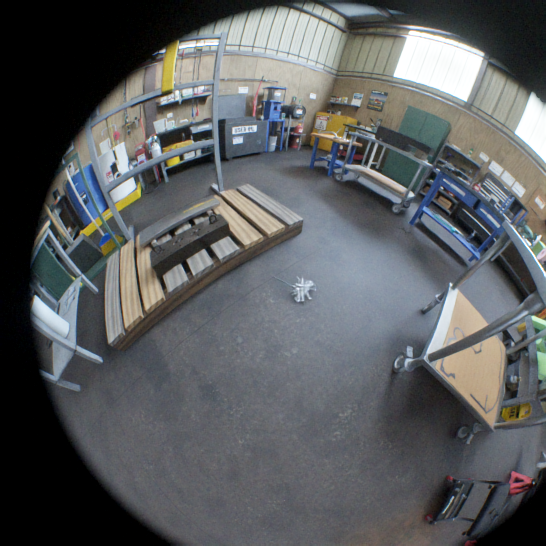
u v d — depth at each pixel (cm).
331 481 47.8
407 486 45.4
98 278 63.8
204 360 68.5
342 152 308.6
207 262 83.6
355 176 244.4
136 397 43.4
